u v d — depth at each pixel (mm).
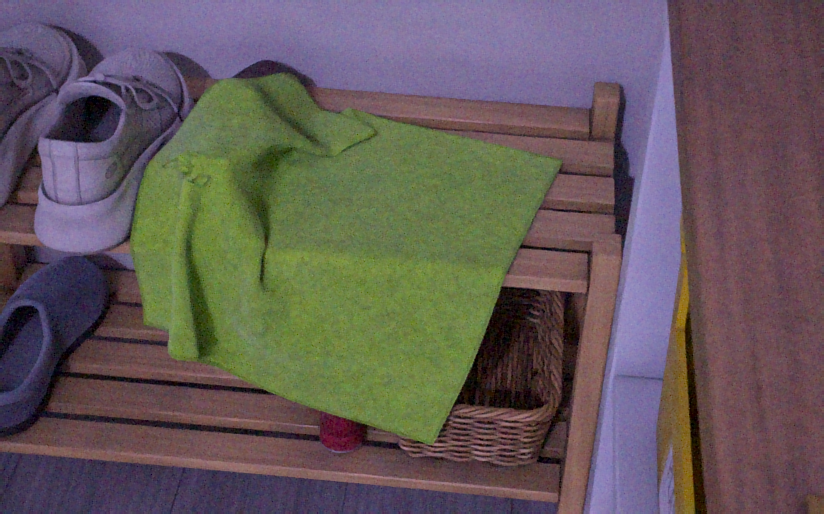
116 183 1163
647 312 999
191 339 1172
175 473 1527
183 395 1407
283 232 1190
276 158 1258
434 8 1343
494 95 1396
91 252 1157
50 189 1138
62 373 1645
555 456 1370
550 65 1369
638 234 956
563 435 1379
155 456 1342
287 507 1493
